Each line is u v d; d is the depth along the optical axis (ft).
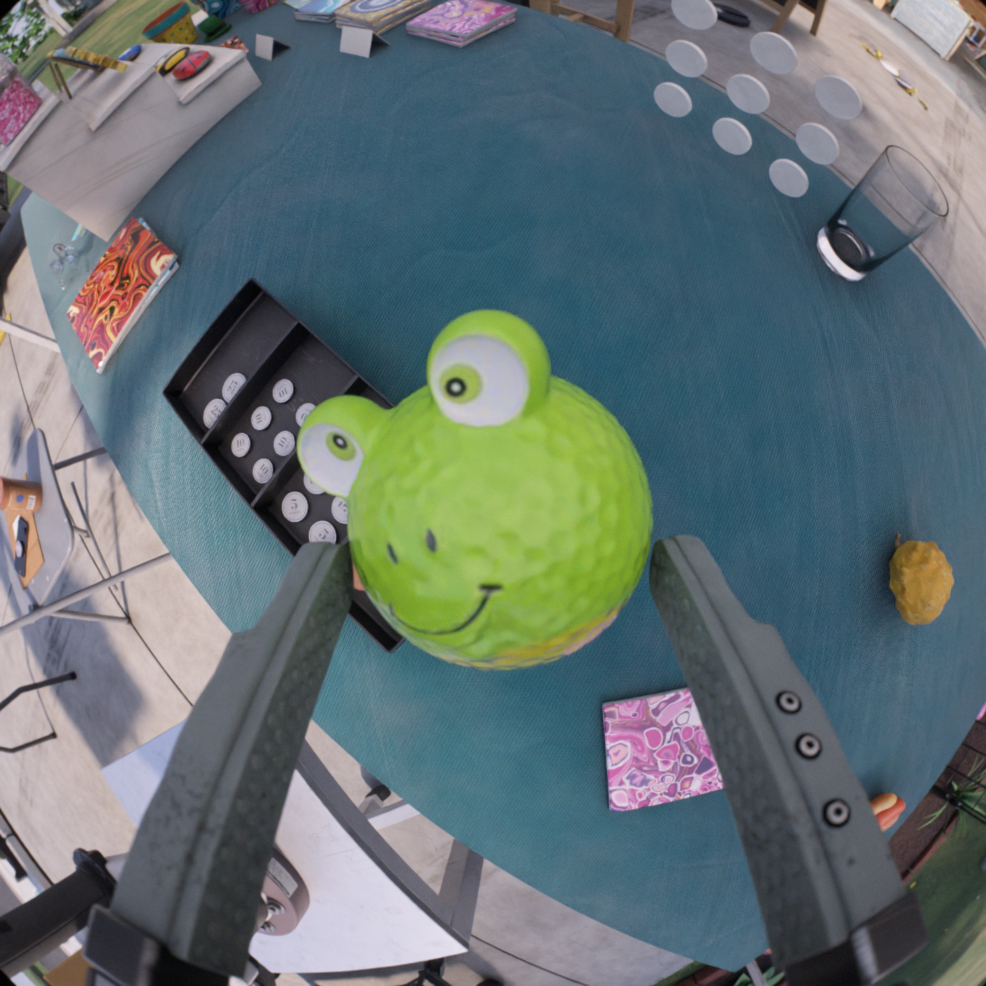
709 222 1.129
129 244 1.223
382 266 1.180
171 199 1.282
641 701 1.036
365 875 1.256
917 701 0.983
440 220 1.179
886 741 0.984
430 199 1.187
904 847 2.830
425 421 0.301
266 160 1.252
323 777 1.406
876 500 1.045
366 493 0.310
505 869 1.047
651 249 1.134
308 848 1.276
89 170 0.953
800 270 1.101
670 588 0.330
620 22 3.196
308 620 0.279
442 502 0.274
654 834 1.027
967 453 1.020
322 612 0.299
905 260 1.075
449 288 1.161
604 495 0.288
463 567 0.272
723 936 0.964
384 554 0.293
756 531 1.069
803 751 0.168
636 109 1.172
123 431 1.215
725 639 0.250
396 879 1.282
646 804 1.012
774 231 1.114
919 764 0.956
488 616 0.275
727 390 1.096
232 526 1.161
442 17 1.182
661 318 1.119
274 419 1.050
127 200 1.240
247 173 1.254
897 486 1.041
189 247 1.247
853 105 0.572
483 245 1.164
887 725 0.989
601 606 0.304
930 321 1.057
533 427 0.287
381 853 1.345
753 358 1.096
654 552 0.363
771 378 1.090
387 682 1.106
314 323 1.182
